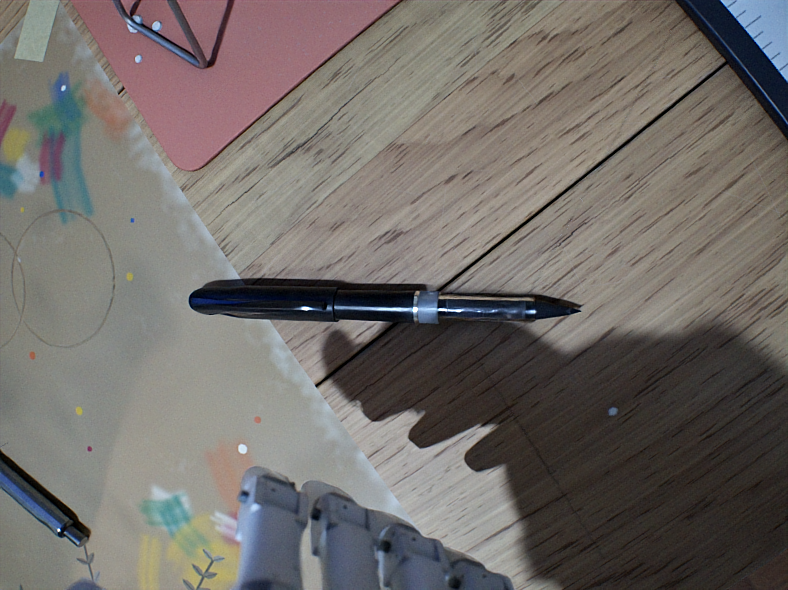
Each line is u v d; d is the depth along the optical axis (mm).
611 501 218
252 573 110
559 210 219
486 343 227
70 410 273
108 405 267
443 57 226
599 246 216
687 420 210
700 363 209
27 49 273
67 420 274
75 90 266
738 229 204
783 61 189
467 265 228
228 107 244
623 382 216
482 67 223
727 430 207
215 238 252
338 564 127
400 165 232
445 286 246
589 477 220
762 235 202
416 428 234
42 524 281
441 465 233
